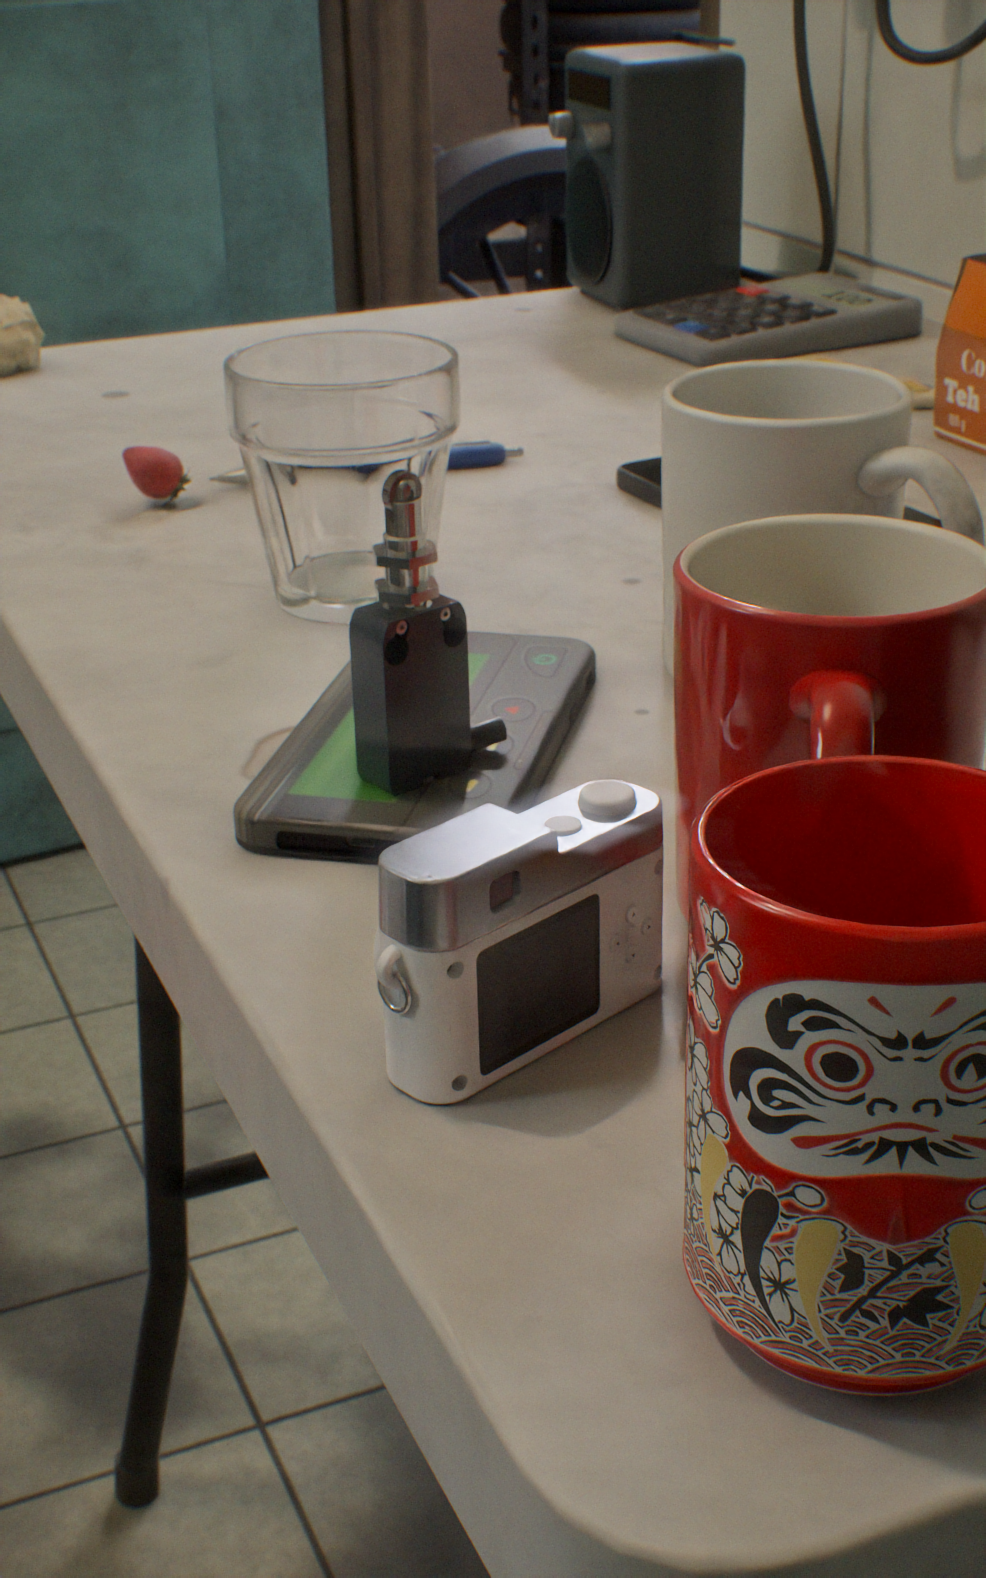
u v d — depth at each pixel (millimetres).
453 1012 450
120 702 680
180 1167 1226
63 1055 1867
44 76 1915
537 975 467
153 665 709
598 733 647
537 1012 471
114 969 2006
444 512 859
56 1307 1548
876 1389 371
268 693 684
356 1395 1453
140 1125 1763
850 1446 362
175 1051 1193
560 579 780
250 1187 1678
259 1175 1254
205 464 933
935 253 1152
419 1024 452
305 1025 493
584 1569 352
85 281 2004
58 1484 1383
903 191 1169
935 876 390
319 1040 487
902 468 617
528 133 2583
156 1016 1178
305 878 562
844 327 1098
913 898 394
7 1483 1385
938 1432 365
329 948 527
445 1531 1336
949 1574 356
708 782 499
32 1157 1724
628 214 1160
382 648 561
